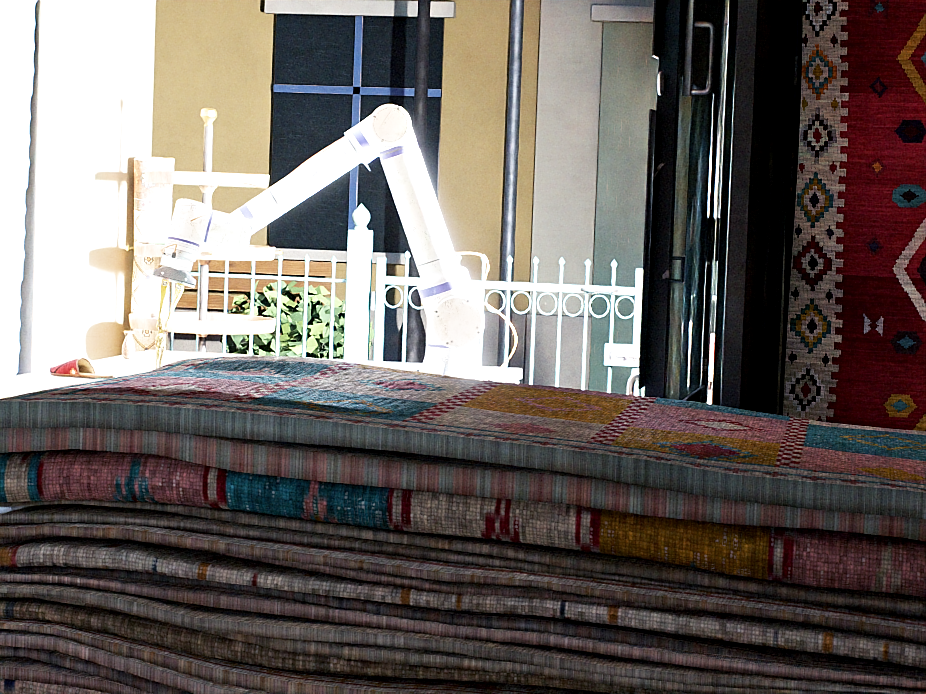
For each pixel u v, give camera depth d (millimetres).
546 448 1916
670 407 2375
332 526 1985
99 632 1998
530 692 1949
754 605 1896
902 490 1870
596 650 1906
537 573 1950
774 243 4876
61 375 7033
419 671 1946
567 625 1926
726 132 5512
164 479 1979
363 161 7214
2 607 2005
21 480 1999
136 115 9076
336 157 7200
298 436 1945
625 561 1958
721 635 1883
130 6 8950
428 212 7074
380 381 2327
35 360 8550
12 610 2003
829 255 4736
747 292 4959
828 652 1867
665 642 1911
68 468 1994
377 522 1960
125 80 8935
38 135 8504
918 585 1888
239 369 2388
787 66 5020
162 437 1973
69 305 8514
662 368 4640
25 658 2025
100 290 8779
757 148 5035
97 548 1990
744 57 4583
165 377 2199
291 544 1986
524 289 8915
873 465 2038
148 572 1978
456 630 1932
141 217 8958
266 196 7205
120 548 1991
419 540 1972
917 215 4646
